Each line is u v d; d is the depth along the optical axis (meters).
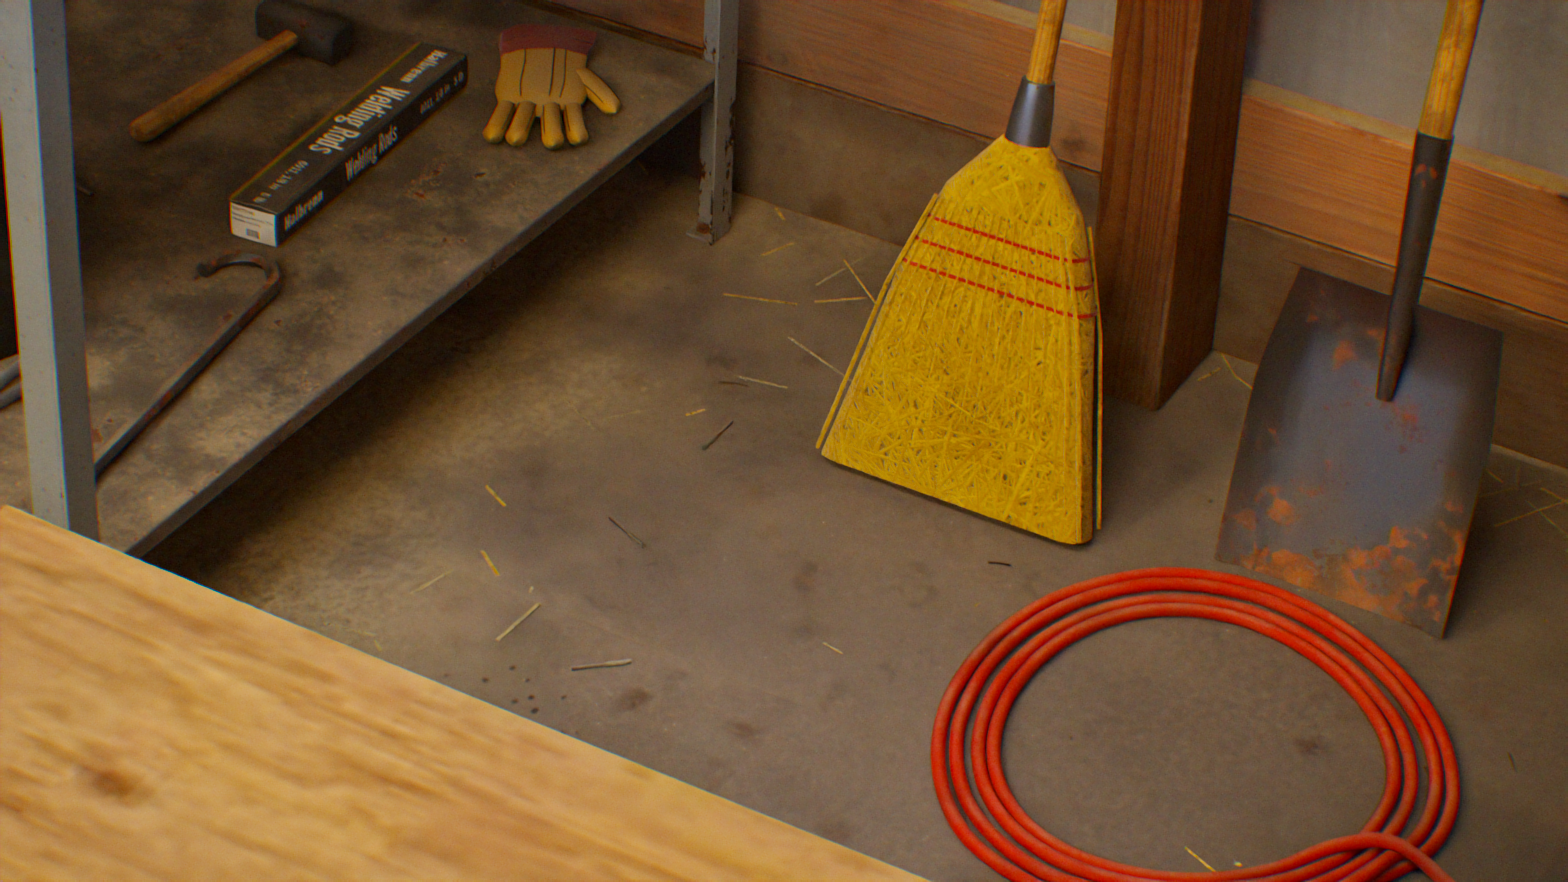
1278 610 3.560
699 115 4.138
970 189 3.582
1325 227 3.793
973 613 3.546
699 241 4.079
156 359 3.485
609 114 3.884
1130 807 3.318
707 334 3.927
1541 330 3.718
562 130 3.811
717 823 1.966
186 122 3.852
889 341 3.660
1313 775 3.364
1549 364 3.732
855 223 4.100
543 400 3.814
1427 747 3.384
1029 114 3.542
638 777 1.995
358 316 3.559
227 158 3.794
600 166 3.806
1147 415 3.834
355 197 3.739
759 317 3.958
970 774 3.349
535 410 3.798
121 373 3.464
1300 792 3.343
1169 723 3.419
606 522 3.644
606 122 3.881
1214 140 3.732
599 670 3.452
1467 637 3.542
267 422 3.407
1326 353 3.562
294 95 3.906
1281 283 3.853
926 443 3.665
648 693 3.427
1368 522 3.561
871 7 3.950
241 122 3.856
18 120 2.924
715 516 3.659
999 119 3.935
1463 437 3.507
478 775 1.991
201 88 3.864
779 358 3.895
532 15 4.069
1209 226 3.801
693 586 3.565
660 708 3.410
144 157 3.791
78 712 2.019
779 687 3.442
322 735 2.013
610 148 3.837
